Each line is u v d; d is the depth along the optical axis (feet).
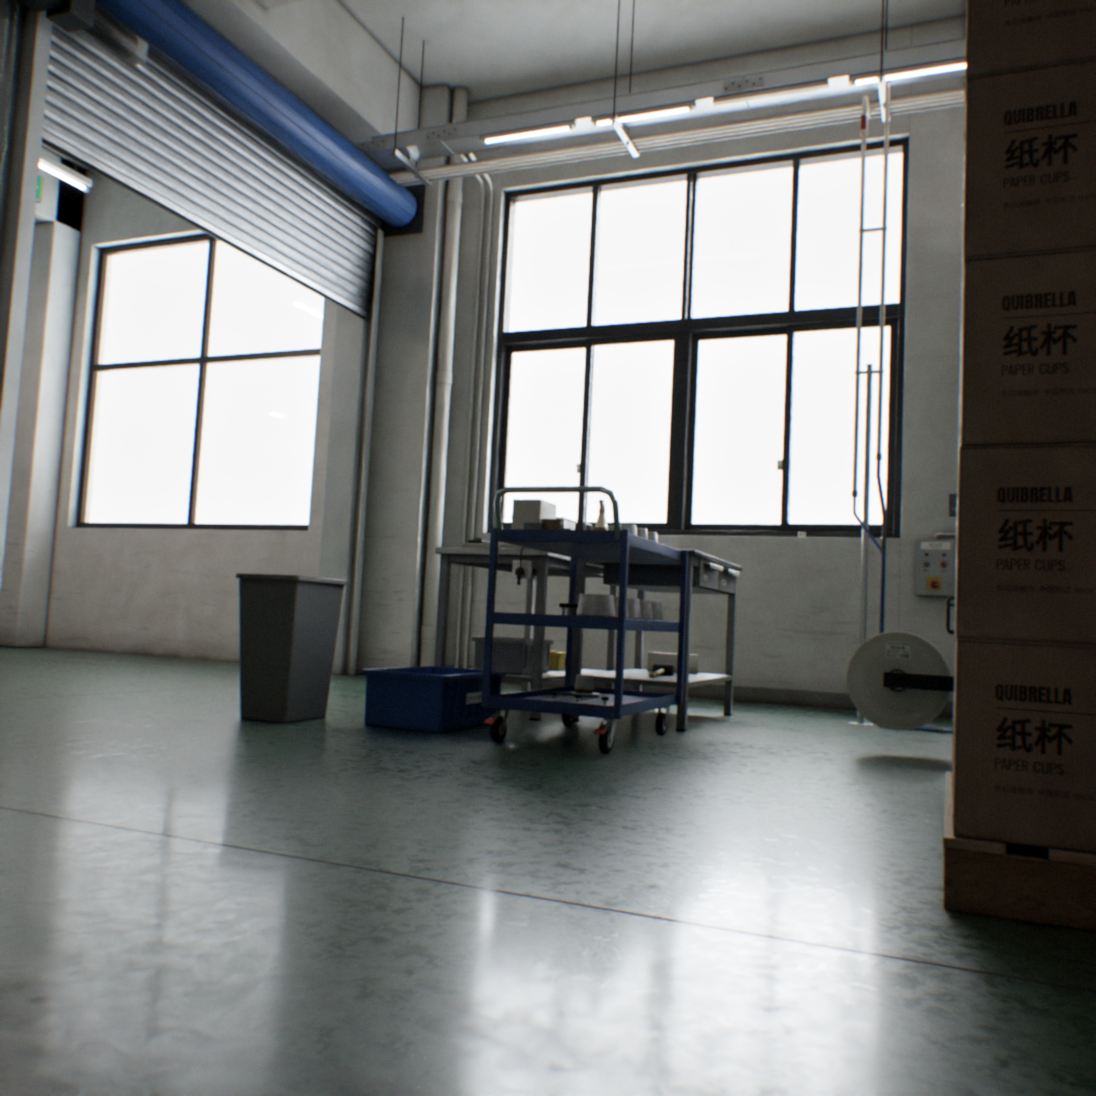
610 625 11.518
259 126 19.457
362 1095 3.085
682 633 14.040
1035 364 5.666
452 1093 3.127
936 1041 3.721
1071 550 5.514
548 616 11.828
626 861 6.314
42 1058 3.225
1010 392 5.702
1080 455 5.541
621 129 19.853
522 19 21.598
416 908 5.078
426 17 21.699
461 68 23.647
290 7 19.735
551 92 24.320
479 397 24.217
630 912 5.196
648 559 14.211
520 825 7.258
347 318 24.264
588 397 23.511
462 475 24.313
